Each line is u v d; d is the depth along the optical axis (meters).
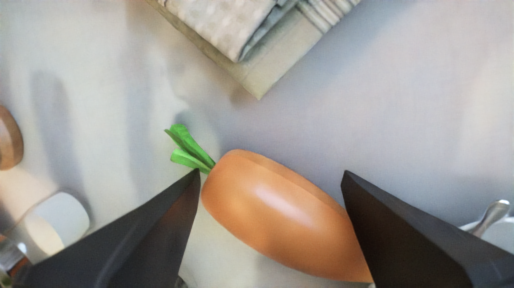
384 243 0.091
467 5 0.098
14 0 0.131
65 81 0.145
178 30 0.117
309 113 0.129
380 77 0.118
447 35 0.105
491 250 0.059
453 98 0.114
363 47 0.114
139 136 0.150
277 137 0.136
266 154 0.141
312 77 0.123
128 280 0.059
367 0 0.107
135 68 0.135
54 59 0.141
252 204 0.108
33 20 0.134
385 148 0.129
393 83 0.117
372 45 0.113
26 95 0.155
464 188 0.129
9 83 0.154
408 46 0.110
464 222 0.136
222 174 0.113
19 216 0.209
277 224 0.106
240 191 0.109
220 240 0.167
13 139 0.160
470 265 0.055
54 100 0.152
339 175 0.138
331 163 0.136
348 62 0.118
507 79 0.105
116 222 0.073
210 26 0.105
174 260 0.092
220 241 0.167
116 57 0.134
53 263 0.052
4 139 0.154
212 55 0.116
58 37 0.136
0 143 0.152
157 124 0.145
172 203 0.088
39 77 0.148
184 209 0.100
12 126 0.160
